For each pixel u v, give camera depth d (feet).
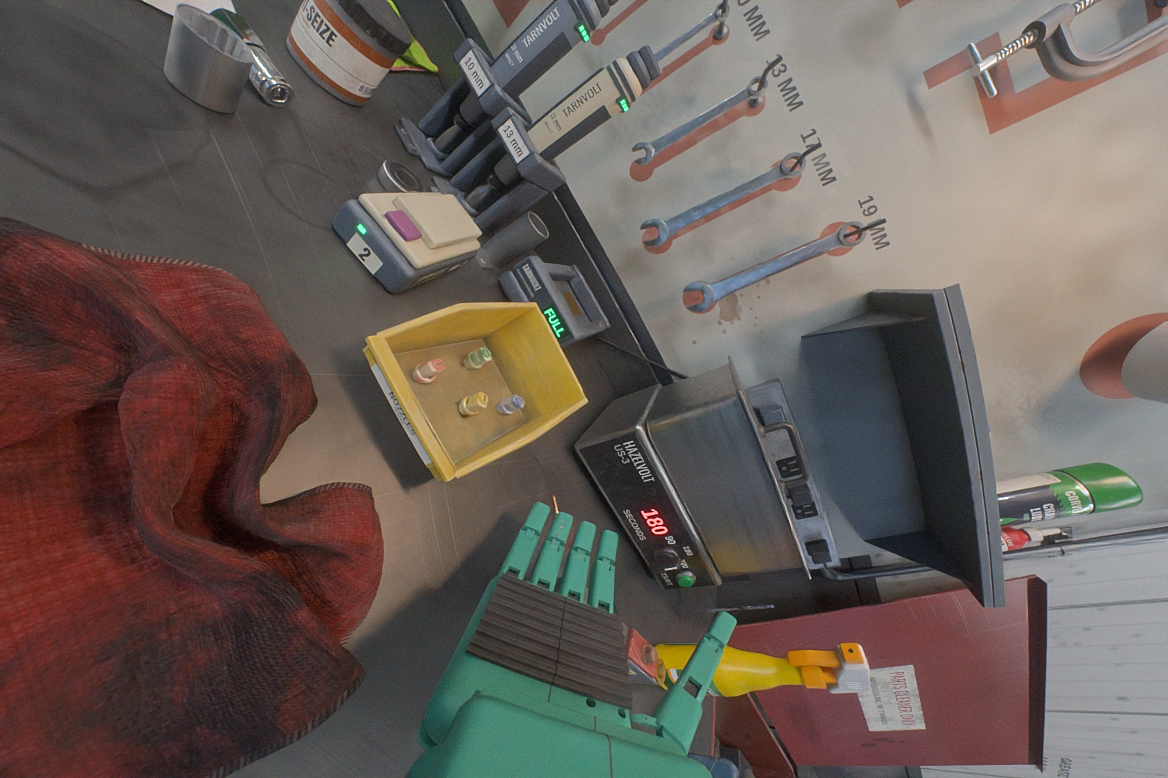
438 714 0.297
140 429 0.285
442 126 1.152
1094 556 1.365
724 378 1.166
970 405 0.924
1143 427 1.049
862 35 0.919
